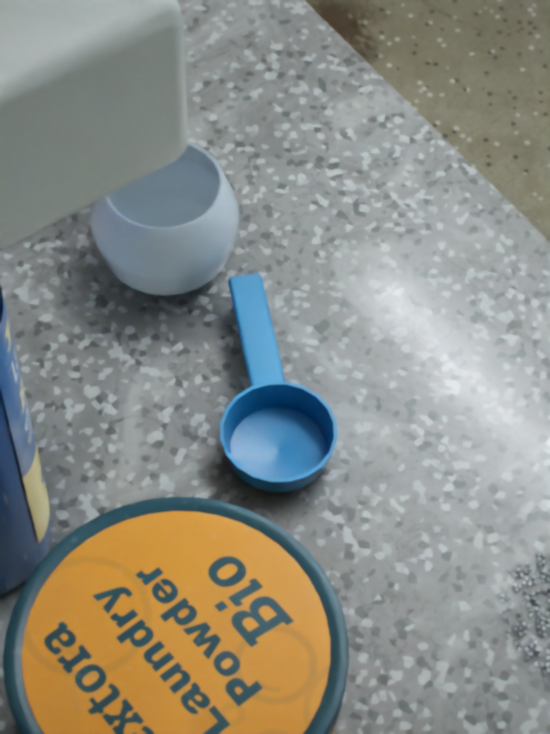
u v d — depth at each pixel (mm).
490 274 747
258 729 511
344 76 818
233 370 713
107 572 541
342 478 683
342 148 790
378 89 813
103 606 534
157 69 131
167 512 555
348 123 799
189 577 541
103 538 549
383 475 685
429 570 659
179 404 703
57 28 125
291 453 686
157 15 127
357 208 768
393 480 683
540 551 666
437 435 697
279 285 741
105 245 703
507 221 766
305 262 749
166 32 128
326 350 721
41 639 527
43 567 541
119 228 691
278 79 816
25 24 125
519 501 679
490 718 624
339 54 827
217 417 699
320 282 743
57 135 129
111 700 516
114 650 525
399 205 770
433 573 659
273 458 684
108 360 715
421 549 665
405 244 756
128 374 711
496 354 722
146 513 555
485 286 743
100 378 709
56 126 128
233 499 676
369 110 805
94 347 719
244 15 841
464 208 770
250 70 819
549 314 735
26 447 578
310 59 824
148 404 702
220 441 692
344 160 786
